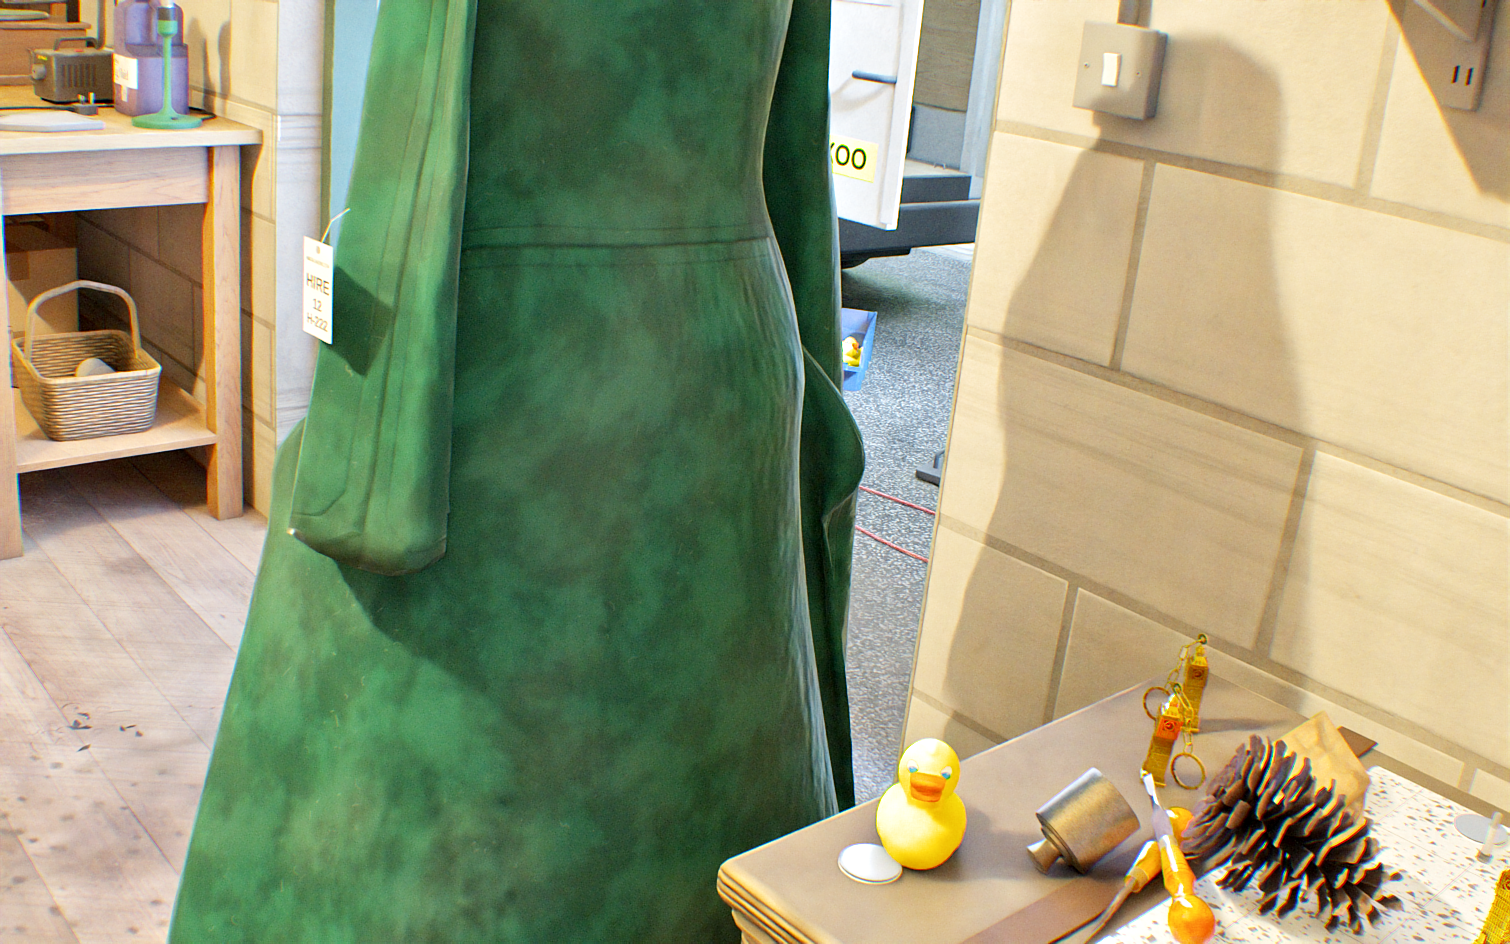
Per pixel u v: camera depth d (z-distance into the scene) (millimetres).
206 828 1178
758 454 1224
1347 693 1322
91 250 3949
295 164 2954
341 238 1048
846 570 1509
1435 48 1169
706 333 1147
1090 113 1448
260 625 1169
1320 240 1279
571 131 1067
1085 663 1556
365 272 1042
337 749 1141
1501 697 1206
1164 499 1451
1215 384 1386
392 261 1037
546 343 1082
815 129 1271
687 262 1134
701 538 1193
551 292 1081
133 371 3043
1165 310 1417
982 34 5378
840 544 1486
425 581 1111
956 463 1658
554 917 1174
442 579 1109
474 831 1143
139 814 2132
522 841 1154
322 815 1148
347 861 1141
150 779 2223
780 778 1330
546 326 1081
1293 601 1353
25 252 3500
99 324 3983
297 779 1153
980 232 1580
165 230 3473
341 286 1048
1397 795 1155
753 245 1192
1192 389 1406
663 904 1228
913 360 5033
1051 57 1473
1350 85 1234
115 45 3017
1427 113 1184
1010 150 1531
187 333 3453
